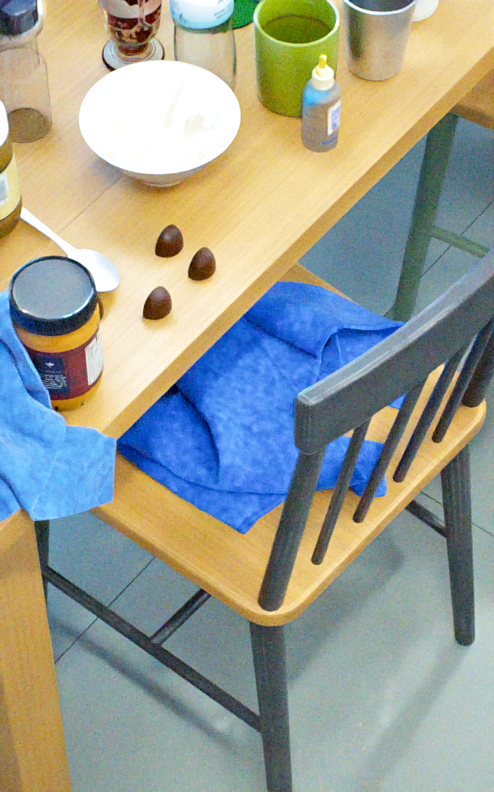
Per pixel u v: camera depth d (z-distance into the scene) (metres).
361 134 1.910
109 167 1.880
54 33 1.998
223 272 1.798
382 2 1.952
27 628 1.855
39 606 1.853
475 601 2.464
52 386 1.659
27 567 1.791
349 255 2.826
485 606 2.459
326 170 1.880
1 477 1.631
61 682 2.388
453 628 2.439
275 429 2.011
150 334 1.751
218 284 1.788
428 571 2.491
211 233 1.828
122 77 1.872
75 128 1.913
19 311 1.601
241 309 1.798
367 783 2.307
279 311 2.079
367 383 1.589
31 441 1.653
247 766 2.319
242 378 2.043
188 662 2.406
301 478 1.689
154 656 2.179
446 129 2.436
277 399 2.037
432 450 2.042
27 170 1.877
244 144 1.901
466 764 2.323
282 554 1.813
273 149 1.897
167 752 2.330
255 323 2.092
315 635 2.431
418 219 2.563
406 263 2.633
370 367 1.582
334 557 1.958
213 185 1.866
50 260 1.637
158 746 2.335
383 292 2.782
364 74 1.948
